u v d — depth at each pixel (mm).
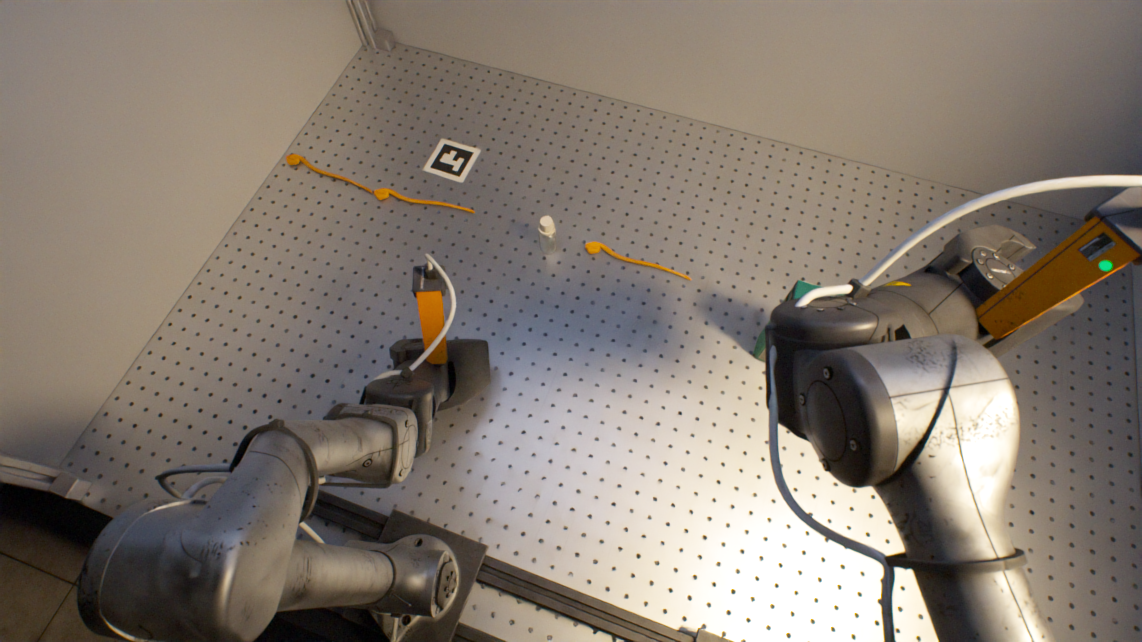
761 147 1048
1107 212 307
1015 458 251
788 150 1045
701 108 1048
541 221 893
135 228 815
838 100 940
